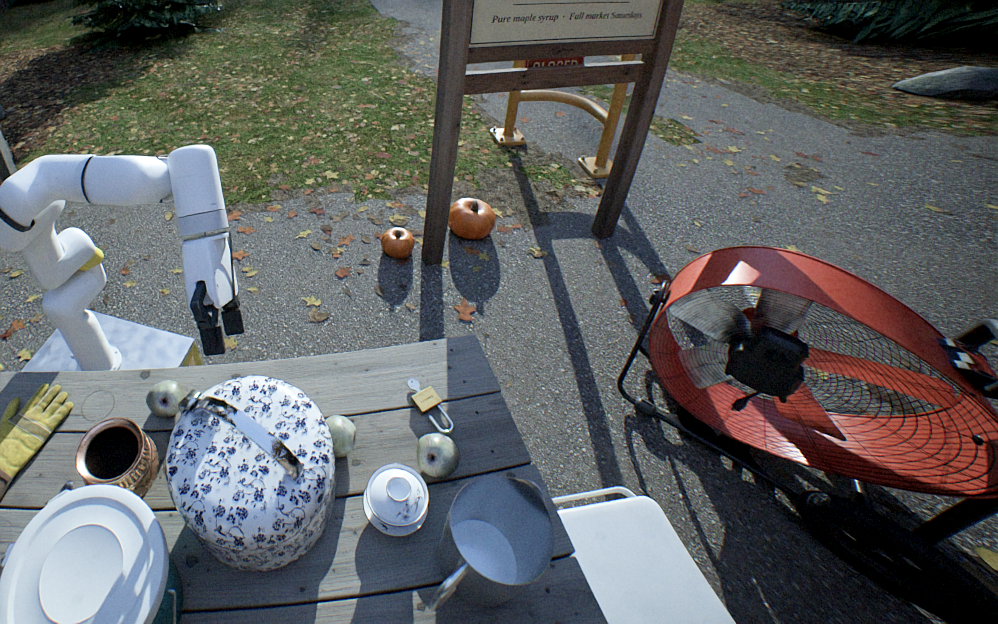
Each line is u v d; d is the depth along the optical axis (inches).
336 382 34.16
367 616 20.16
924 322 36.36
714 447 47.39
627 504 35.76
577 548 33.37
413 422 30.55
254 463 21.15
